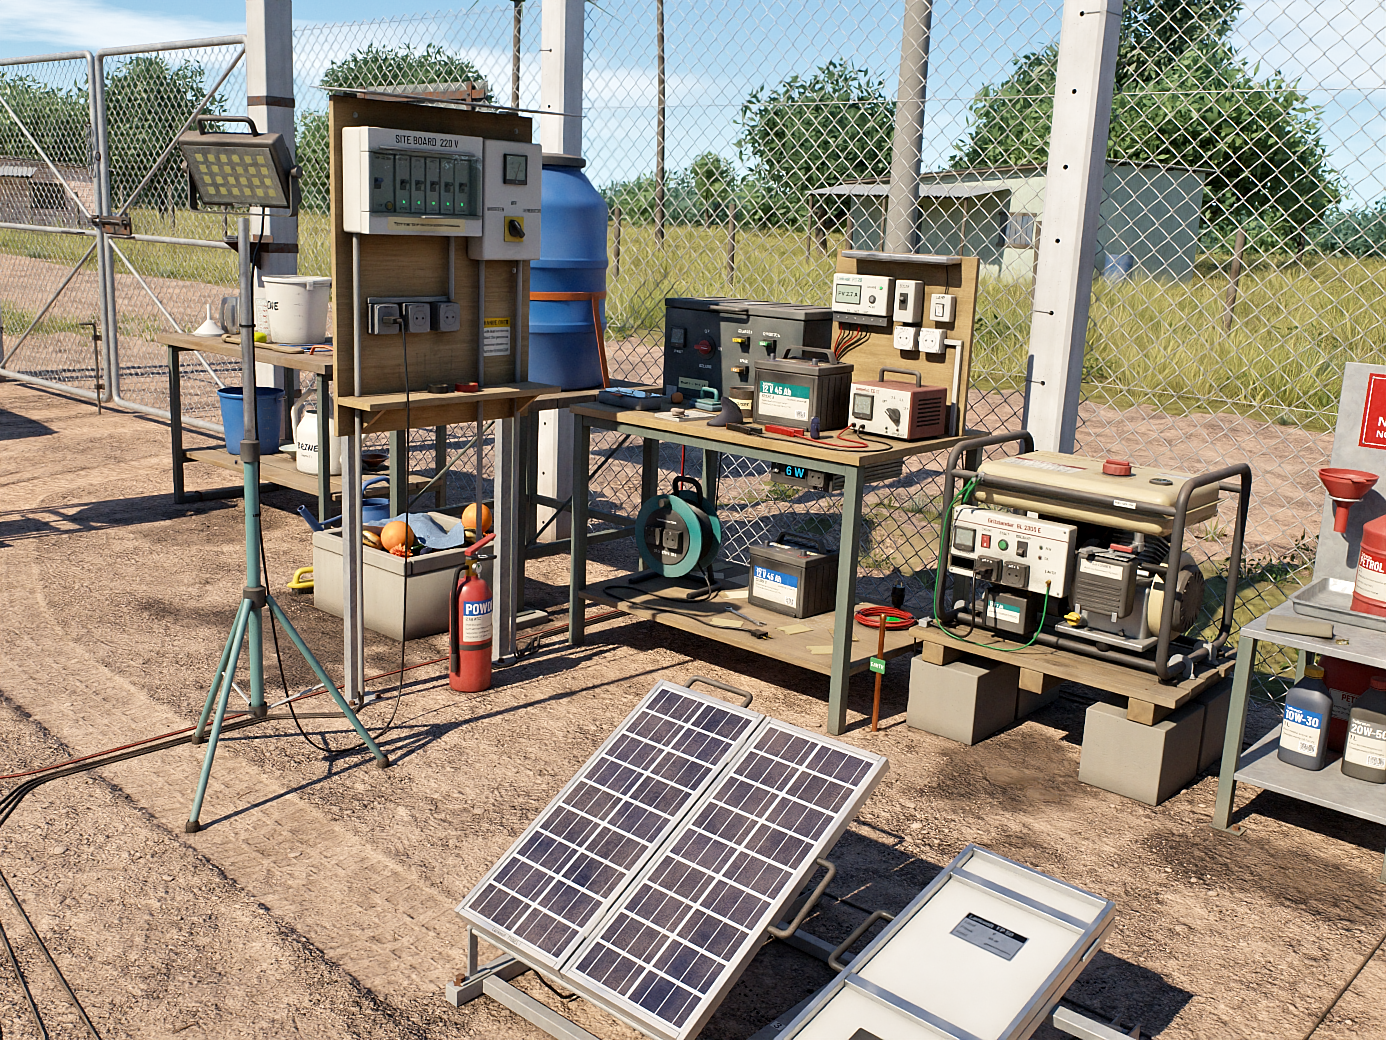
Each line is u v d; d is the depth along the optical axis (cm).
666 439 356.3
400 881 250.9
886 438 342.3
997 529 319.8
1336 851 280.6
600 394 382.4
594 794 225.4
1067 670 308.3
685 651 390.7
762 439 333.0
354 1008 210.9
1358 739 283.3
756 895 198.5
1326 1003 224.3
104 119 714.3
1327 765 291.8
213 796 282.8
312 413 517.2
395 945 229.2
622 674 368.9
